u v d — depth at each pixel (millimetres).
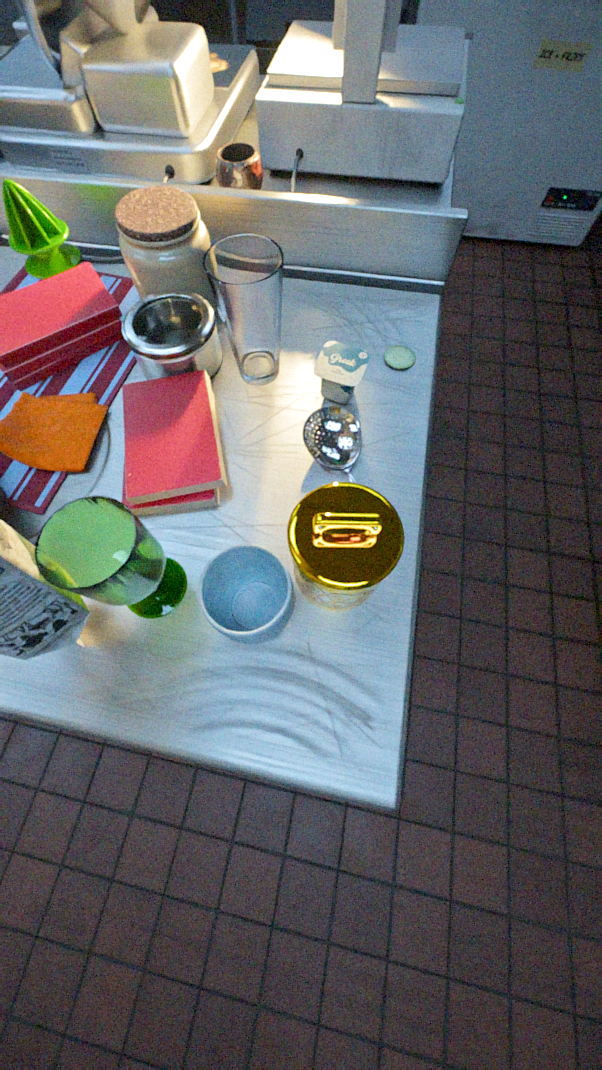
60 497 455
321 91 622
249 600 392
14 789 1113
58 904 1008
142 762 1132
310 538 308
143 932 982
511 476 1482
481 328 1800
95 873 1031
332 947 961
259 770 340
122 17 559
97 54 570
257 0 1408
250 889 1010
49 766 1134
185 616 395
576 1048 883
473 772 1101
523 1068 873
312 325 559
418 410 493
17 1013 929
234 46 763
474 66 1495
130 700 365
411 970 941
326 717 355
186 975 948
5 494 429
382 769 338
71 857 1047
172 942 973
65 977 952
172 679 372
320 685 366
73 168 676
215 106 674
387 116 607
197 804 1087
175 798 1094
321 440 472
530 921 971
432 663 1220
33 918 998
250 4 1416
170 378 482
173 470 429
